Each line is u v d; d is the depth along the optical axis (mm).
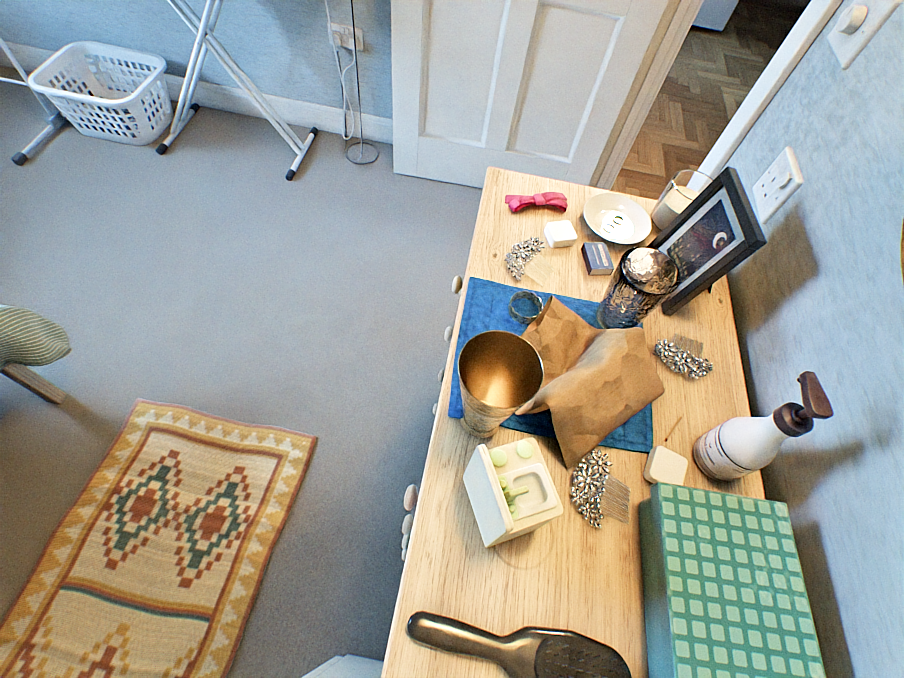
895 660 423
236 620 1245
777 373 650
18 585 1242
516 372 545
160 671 1176
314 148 2250
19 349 1214
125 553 1301
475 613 499
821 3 690
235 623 1241
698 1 1505
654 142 2557
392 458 1518
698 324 733
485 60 1724
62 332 1373
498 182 857
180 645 1208
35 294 1693
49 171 2003
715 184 675
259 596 1285
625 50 1619
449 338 1017
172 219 1936
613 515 562
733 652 446
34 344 1224
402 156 2120
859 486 492
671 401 657
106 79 2294
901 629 423
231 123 2282
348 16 1868
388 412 1598
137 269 1792
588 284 753
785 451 606
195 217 1954
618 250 799
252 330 1707
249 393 1582
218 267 1835
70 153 2070
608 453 608
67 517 1328
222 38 2033
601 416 579
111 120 2012
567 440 575
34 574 1252
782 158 723
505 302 711
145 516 1353
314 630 1257
